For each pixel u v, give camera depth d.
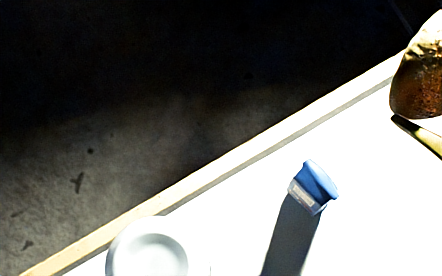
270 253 0.897
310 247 0.897
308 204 0.847
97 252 0.900
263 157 0.913
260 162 0.911
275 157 0.912
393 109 0.582
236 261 0.896
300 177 0.796
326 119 0.918
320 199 0.794
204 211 0.904
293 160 0.911
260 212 0.903
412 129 0.561
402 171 0.907
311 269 0.894
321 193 0.793
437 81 0.554
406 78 0.559
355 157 0.910
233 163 0.912
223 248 0.898
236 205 0.905
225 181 0.908
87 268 0.896
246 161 0.912
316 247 0.897
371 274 0.893
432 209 0.902
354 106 0.919
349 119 0.916
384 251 0.897
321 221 0.901
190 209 0.904
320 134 0.915
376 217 0.901
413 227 0.900
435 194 0.904
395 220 0.900
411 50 0.556
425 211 0.901
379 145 0.912
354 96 0.922
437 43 0.548
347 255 0.896
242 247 0.898
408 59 0.556
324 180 0.792
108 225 0.904
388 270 0.893
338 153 0.911
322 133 0.915
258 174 0.909
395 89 0.568
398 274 0.893
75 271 0.896
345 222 0.900
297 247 0.897
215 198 0.906
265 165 0.911
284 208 0.904
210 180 0.910
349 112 0.917
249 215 0.903
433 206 0.902
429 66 0.551
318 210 0.833
